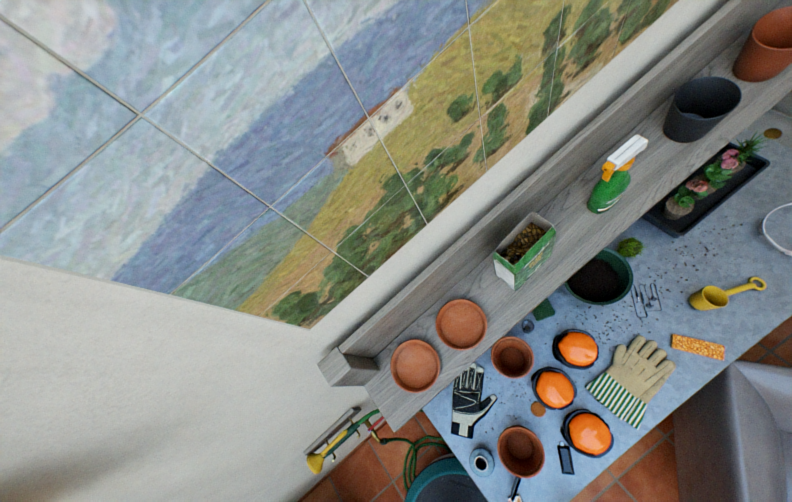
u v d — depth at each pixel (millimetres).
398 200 552
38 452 464
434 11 359
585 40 566
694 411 1329
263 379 711
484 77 476
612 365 1126
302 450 1314
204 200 346
